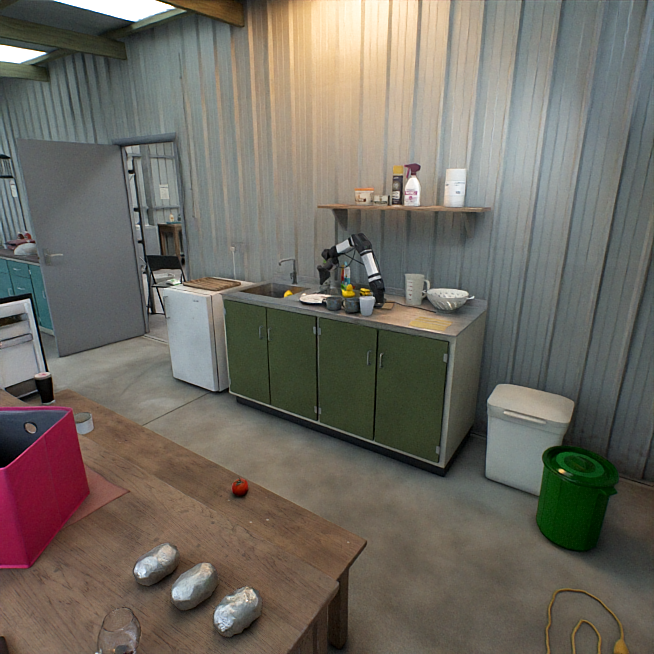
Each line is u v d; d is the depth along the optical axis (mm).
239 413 3235
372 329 2439
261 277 3739
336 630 1558
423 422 2406
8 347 3234
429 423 2386
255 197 3543
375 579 1859
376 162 2909
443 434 2377
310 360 2760
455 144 2601
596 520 1933
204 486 1763
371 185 2972
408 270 2977
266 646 851
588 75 2152
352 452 2752
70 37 3565
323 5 2840
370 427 2624
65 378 3850
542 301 2550
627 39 2052
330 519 2196
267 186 3477
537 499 2329
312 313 2679
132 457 1956
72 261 4244
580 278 2411
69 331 4346
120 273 4630
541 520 2082
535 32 2244
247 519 1586
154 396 3507
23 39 3303
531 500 2322
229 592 965
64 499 1162
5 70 4436
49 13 3365
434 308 2659
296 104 3140
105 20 3532
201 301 3272
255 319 2945
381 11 2646
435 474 2537
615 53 2089
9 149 5703
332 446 2816
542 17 2210
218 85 3485
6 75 4450
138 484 1319
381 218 2966
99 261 4440
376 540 2064
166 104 3882
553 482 1977
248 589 907
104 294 4542
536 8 2216
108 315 4617
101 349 4541
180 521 1171
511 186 2487
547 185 2387
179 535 1124
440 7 2460
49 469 1098
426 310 2606
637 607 1729
